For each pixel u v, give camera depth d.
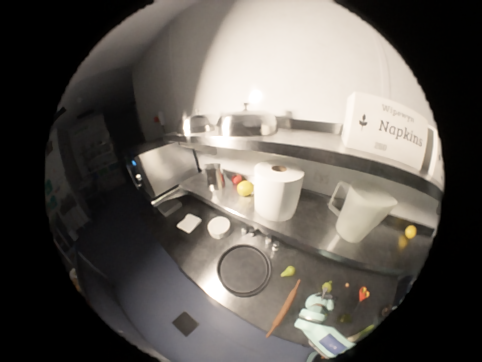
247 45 0.415
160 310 0.925
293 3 0.197
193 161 0.949
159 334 0.636
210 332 0.796
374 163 0.189
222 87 0.588
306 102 0.427
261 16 0.302
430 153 0.109
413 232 0.241
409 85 0.133
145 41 0.603
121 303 0.810
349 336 0.207
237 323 0.900
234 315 0.979
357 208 0.464
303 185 0.599
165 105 0.941
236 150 0.738
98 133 2.728
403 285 0.520
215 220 0.999
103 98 1.518
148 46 0.707
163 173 0.766
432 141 0.088
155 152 0.688
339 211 0.497
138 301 0.940
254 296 0.569
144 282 1.197
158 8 0.222
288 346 0.603
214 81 0.594
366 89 0.279
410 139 0.140
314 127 0.439
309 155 0.265
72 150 1.988
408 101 0.179
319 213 0.503
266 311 0.491
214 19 0.384
